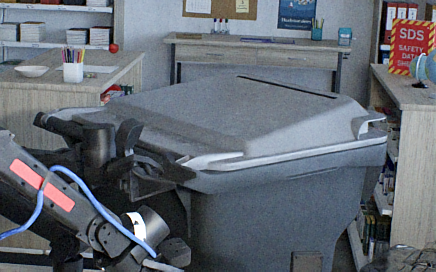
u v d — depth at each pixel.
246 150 2.357
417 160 3.973
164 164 1.619
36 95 4.030
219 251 2.379
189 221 2.366
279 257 2.545
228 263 2.423
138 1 6.891
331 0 6.783
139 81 5.286
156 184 1.524
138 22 6.929
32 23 6.671
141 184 1.533
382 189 4.337
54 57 4.866
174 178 1.611
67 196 1.229
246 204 2.399
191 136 2.530
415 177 3.992
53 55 4.944
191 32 6.894
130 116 2.769
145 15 6.912
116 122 2.693
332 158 2.520
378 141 2.647
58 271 1.681
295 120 2.530
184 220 2.390
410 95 4.135
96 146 1.587
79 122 2.750
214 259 2.391
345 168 2.640
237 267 2.447
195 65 6.976
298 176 2.428
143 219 1.337
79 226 1.252
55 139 4.072
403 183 4.002
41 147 4.086
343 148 2.547
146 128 2.629
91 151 1.590
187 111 2.689
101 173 1.594
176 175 1.607
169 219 2.447
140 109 2.751
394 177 4.309
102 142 1.588
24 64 4.568
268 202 2.454
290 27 6.852
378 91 5.197
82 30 6.647
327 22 6.824
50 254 1.672
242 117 2.591
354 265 4.515
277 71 6.940
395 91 4.229
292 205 2.524
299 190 2.527
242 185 2.307
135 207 2.579
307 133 2.503
